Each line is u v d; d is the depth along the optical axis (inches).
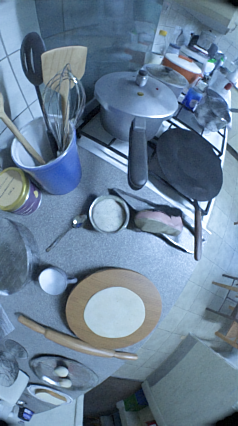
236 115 41.44
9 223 10.47
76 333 10.26
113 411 25.46
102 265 13.33
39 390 7.25
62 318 11.80
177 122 19.07
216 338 42.88
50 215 13.76
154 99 10.34
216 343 42.09
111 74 11.20
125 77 10.70
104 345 10.19
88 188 14.62
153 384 29.70
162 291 13.28
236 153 60.51
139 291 11.65
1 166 11.59
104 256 13.52
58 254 13.13
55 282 12.20
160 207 12.09
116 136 14.70
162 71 14.23
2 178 10.21
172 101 10.99
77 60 4.36
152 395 24.11
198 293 47.66
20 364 9.10
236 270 51.00
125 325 10.79
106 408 26.69
